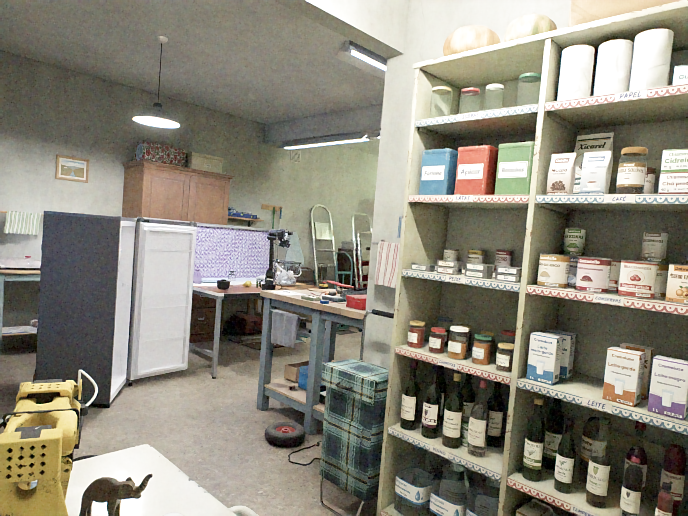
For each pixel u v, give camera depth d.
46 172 4.753
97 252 3.305
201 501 0.818
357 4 2.277
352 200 7.852
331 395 2.366
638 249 1.783
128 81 5.052
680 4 1.419
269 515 2.266
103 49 4.160
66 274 3.273
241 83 4.800
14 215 4.457
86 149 4.988
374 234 2.670
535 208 1.725
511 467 1.786
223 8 3.199
